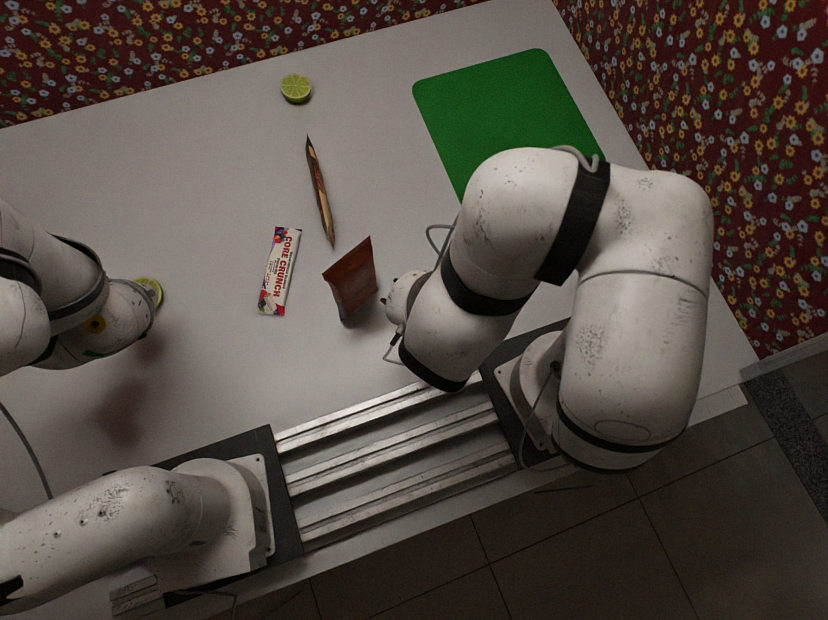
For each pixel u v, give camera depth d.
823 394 1.623
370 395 0.807
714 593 1.440
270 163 0.935
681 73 0.800
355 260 0.685
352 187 0.923
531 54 1.021
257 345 0.829
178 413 0.792
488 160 0.357
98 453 0.772
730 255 0.825
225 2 0.883
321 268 0.873
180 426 0.786
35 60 0.859
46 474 0.761
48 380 0.804
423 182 0.930
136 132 0.950
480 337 0.444
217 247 0.881
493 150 0.949
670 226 0.326
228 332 0.834
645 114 0.910
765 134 0.693
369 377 0.816
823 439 1.578
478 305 0.428
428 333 0.450
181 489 0.515
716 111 0.759
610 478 1.530
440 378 0.515
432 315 0.443
